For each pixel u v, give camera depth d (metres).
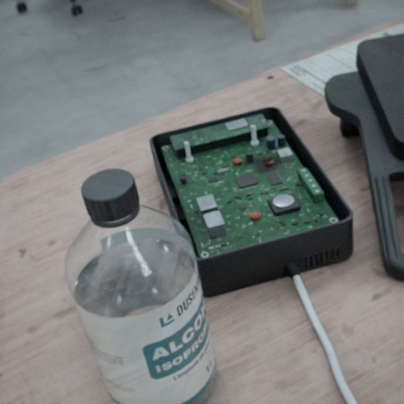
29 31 3.429
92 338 0.435
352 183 0.683
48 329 0.580
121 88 2.757
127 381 0.447
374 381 0.490
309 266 0.583
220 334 0.547
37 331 0.580
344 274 0.582
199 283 0.443
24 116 2.681
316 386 0.494
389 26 0.968
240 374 0.512
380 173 0.620
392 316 0.536
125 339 0.417
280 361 0.517
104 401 0.510
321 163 0.719
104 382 0.478
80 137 2.481
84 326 0.436
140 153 0.788
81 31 3.326
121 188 0.388
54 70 2.997
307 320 0.546
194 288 0.430
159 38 3.115
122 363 0.434
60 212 0.716
